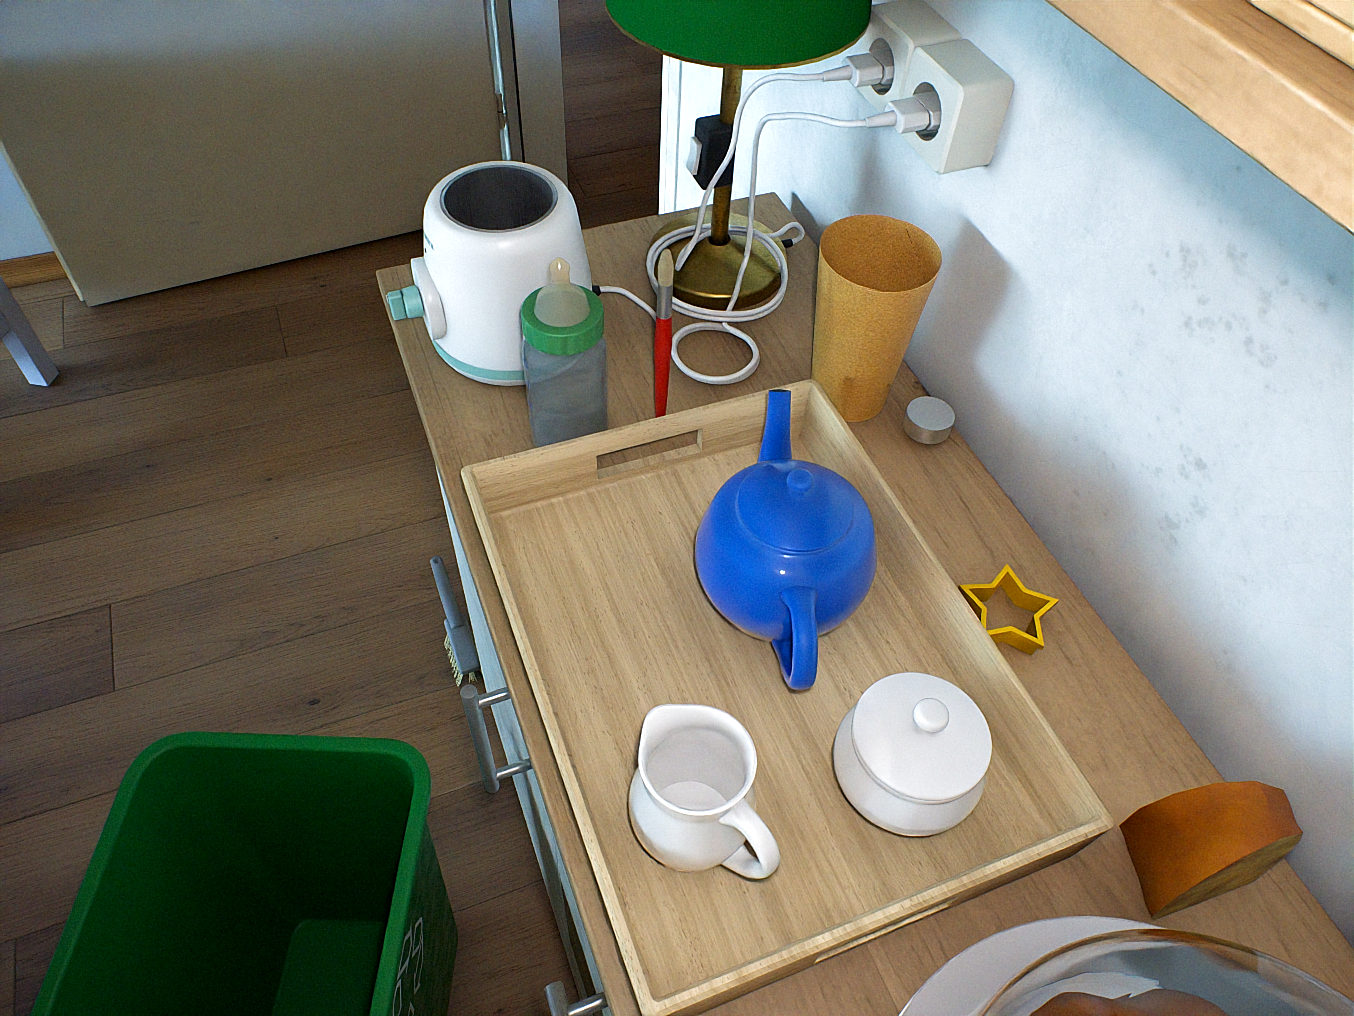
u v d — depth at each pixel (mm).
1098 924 555
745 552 610
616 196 2486
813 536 603
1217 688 647
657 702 645
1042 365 727
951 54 695
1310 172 257
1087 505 721
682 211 996
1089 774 632
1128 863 597
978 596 706
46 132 1864
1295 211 507
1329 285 500
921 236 749
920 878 581
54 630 1649
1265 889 590
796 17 674
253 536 1786
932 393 879
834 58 886
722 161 842
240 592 1710
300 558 1760
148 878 1000
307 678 1612
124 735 1538
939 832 566
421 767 997
